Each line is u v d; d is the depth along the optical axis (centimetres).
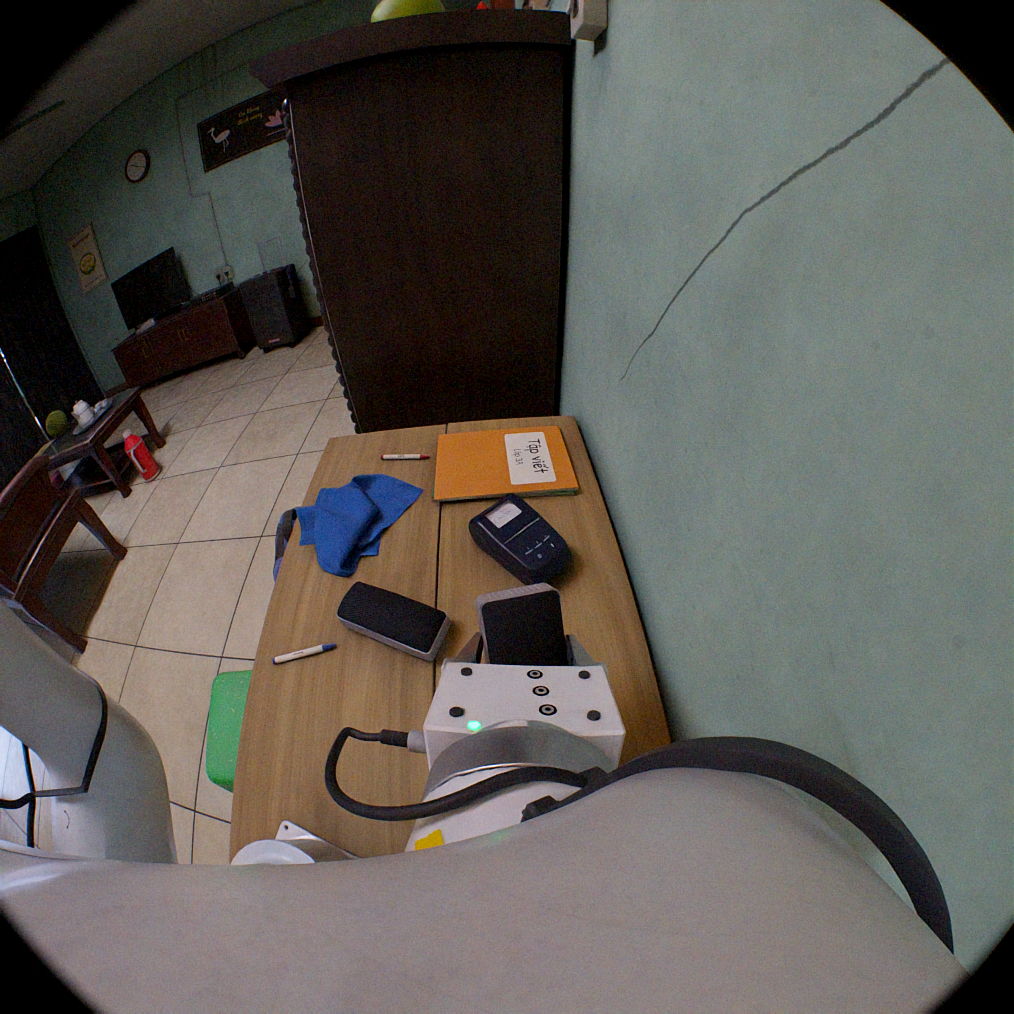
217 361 267.9
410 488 59.9
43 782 42.9
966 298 5.4
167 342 223.3
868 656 12.6
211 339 235.3
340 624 44.1
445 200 53.6
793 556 19.0
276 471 151.9
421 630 39.6
